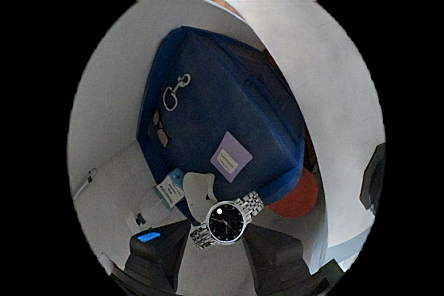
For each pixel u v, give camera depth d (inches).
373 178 6.14
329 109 8.75
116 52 6.14
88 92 5.63
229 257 23.48
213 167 15.33
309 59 8.01
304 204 21.45
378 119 4.70
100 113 9.40
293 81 9.71
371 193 6.14
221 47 13.24
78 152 7.66
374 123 5.40
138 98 14.47
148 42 8.71
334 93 7.89
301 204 21.80
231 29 15.78
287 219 30.69
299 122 19.87
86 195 10.90
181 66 12.13
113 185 16.14
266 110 12.14
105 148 14.21
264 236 3.25
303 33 7.06
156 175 19.62
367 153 7.01
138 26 5.91
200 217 16.34
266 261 3.45
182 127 15.50
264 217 34.15
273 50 9.37
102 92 7.87
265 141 10.94
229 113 11.65
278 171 11.32
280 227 30.29
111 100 10.06
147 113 17.03
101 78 6.51
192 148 15.97
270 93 16.63
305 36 7.11
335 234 11.97
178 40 10.48
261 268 3.22
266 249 2.75
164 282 2.09
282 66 9.65
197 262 19.54
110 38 4.04
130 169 19.48
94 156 12.17
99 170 14.85
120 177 17.62
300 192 21.10
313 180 19.35
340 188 10.25
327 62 7.08
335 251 39.21
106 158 15.88
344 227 10.78
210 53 10.14
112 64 6.77
